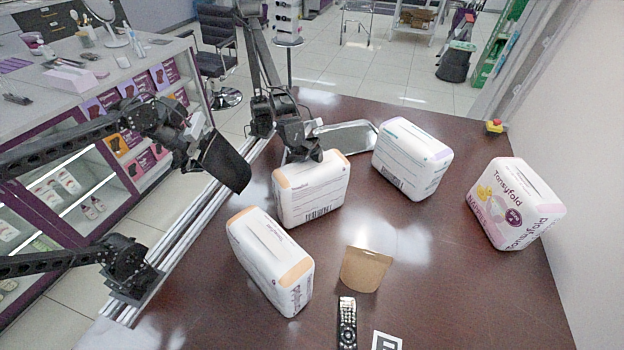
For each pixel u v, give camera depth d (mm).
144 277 724
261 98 1160
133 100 577
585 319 711
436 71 3786
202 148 759
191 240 906
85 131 499
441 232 966
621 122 758
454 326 746
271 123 1255
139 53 1710
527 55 1710
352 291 808
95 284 1592
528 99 1293
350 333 709
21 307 1465
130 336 711
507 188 845
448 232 966
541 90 1202
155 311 756
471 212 1034
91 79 1434
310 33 4952
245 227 677
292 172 823
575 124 935
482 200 961
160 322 736
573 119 952
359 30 4970
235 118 2887
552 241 899
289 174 817
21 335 1398
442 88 3497
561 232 870
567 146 946
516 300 800
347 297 775
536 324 755
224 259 872
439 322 752
